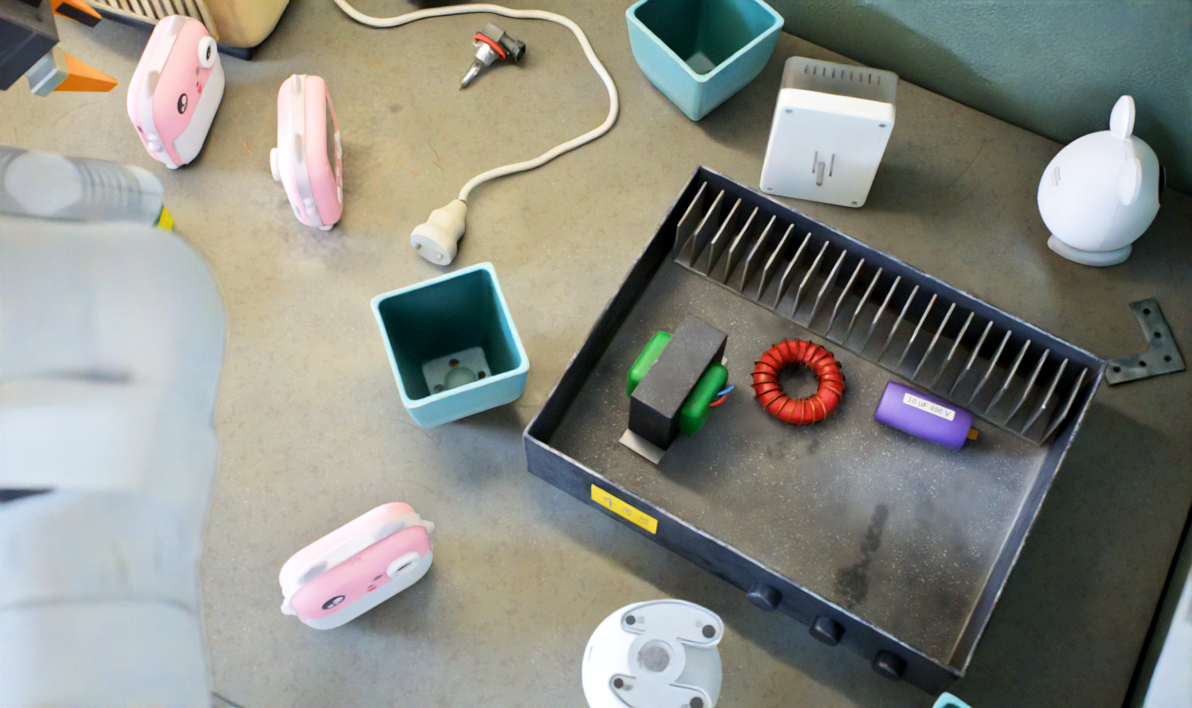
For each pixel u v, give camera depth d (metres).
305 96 0.971
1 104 1.079
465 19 1.116
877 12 1.049
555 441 0.959
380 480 0.950
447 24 1.114
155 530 0.344
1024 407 0.967
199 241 1.028
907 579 0.919
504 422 0.968
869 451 0.958
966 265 1.023
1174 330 1.002
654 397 0.904
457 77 1.092
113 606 0.324
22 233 0.372
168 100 0.979
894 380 0.981
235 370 0.984
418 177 1.053
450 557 0.927
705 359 0.916
